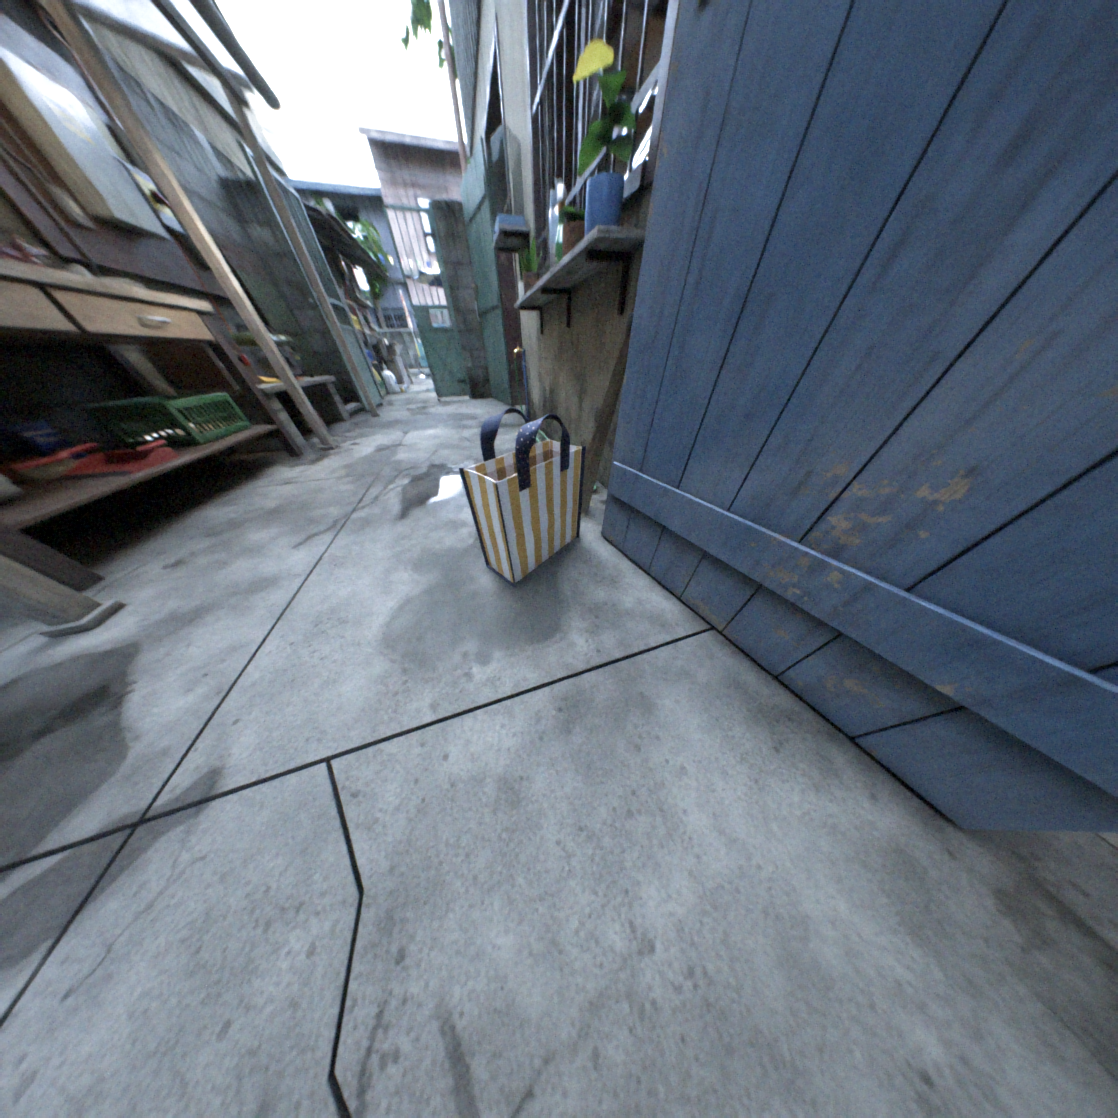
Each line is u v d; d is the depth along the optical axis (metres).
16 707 0.498
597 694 0.491
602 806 0.370
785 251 0.306
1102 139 0.169
